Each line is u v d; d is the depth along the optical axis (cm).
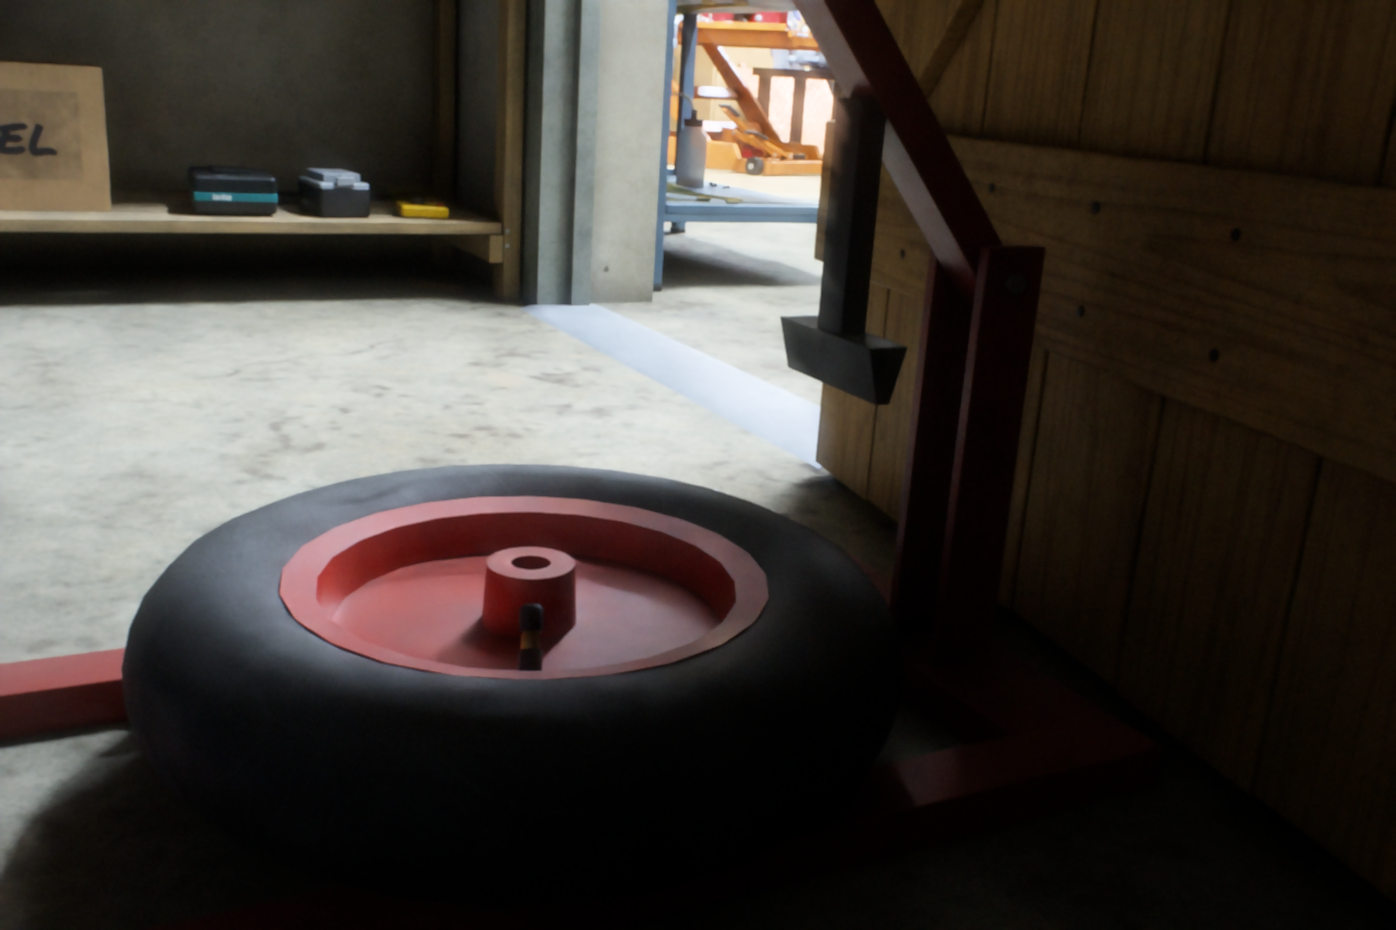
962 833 62.4
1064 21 79.5
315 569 63.8
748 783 50.6
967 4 88.4
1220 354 64.0
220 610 55.5
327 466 112.8
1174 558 70.9
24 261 200.4
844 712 54.8
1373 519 57.7
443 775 47.4
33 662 68.6
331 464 113.4
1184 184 66.2
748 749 50.8
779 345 178.5
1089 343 74.5
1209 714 68.5
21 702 65.5
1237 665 66.3
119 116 200.7
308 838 48.5
